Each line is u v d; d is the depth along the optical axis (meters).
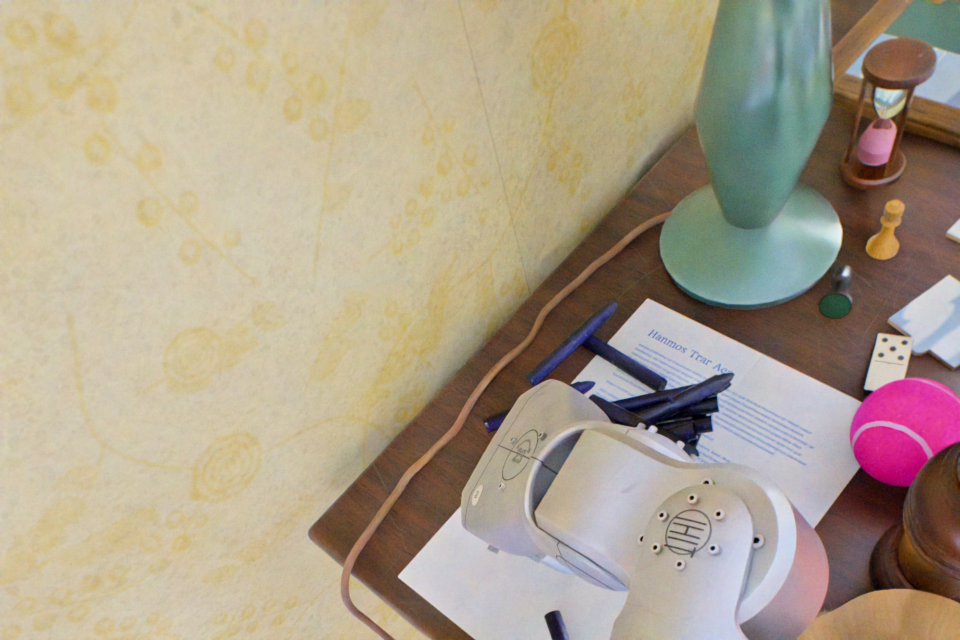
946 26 0.638
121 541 0.476
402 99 0.457
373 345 0.554
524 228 0.614
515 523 0.319
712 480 0.232
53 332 0.374
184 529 0.511
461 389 0.586
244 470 0.524
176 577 0.529
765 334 0.552
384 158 0.471
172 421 0.457
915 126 0.600
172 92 0.356
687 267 0.574
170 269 0.403
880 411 0.444
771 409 0.525
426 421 0.580
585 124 0.601
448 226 0.546
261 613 0.625
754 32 0.419
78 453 0.420
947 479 0.357
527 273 0.650
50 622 0.467
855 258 0.565
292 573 0.627
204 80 0.364
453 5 0.448
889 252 0.555
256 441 0.518
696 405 0.512
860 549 0.471
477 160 0.532
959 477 0.350
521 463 0.321
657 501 0.243
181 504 0.497
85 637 0.495
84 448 0.422
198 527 0.520
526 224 0.613
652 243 0.611
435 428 0.575
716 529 0.218
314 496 0.596
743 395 0.534
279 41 0.381
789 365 0.537
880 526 0.475
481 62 0.487
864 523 0.478
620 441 0.251
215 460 0.499
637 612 0.226
